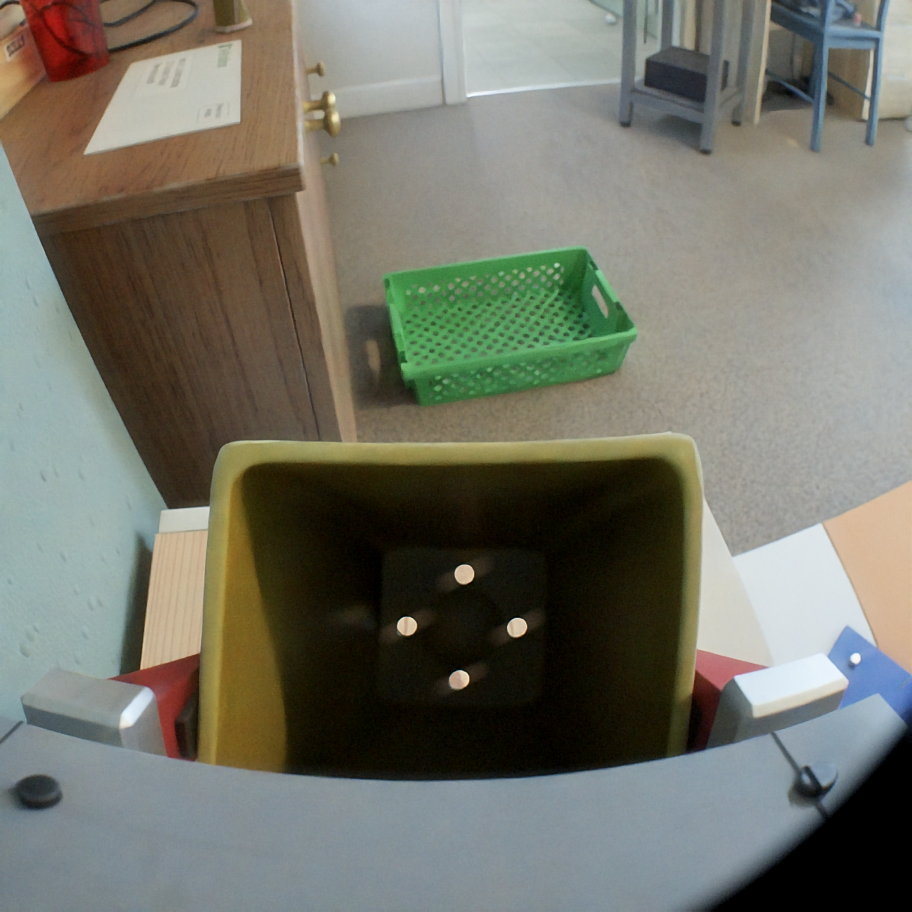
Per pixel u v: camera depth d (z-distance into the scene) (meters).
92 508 0.341
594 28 3.107
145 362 0.464
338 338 0.831
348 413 0.792
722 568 0.307
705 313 1.338
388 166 2.097
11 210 0.302
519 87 2.512
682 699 0.083
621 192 1.789
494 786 0.063
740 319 1.301
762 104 2.189
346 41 2.296
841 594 0.745
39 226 0.382
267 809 0.062
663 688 0.090
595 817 0.053
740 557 0.866
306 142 0.712
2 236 0.290
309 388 0.490
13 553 0.250
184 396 0.486
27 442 0.284
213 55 0.576
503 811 0.058
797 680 0.067
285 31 0.615
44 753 0.069
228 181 0.373
